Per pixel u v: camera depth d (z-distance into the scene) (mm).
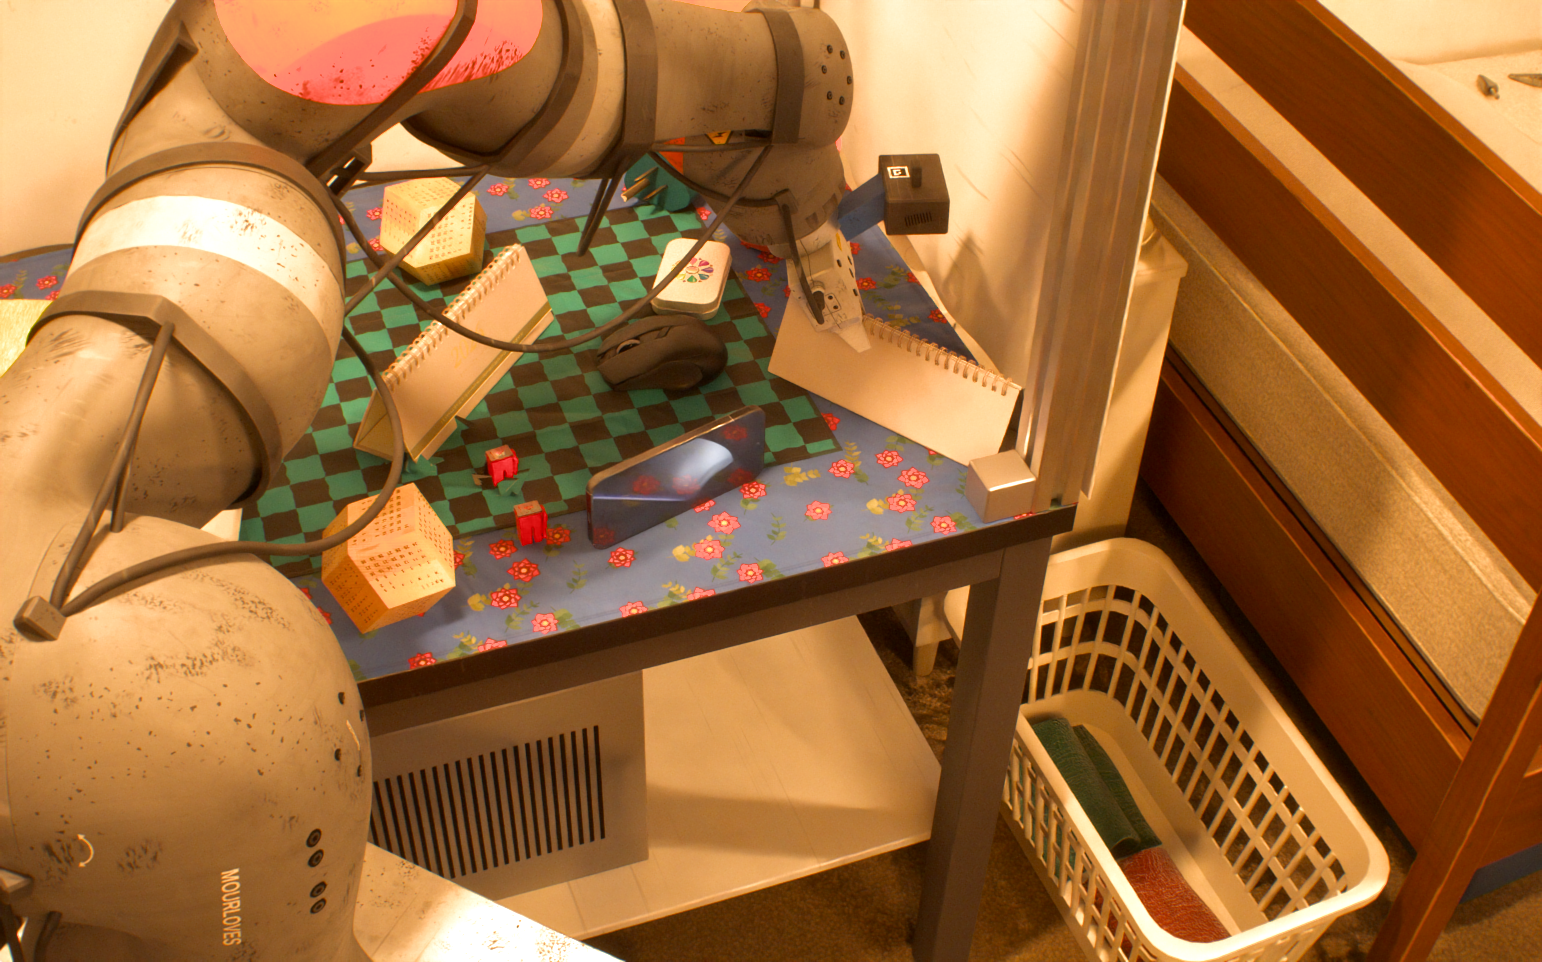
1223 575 1989
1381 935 1800
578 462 1410
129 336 766
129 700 646
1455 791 1631
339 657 734
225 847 672
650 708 1835
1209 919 1912
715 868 1694
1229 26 1732
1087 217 1204
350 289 1563
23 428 731
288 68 906
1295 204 1699
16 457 721
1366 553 1777
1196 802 2060
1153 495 2441
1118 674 2087
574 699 1508
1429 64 2268
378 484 1383
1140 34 1124
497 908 1085
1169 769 2095
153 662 655
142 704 648
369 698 1253
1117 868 1690
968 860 1709
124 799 647
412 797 1515
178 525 716
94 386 751
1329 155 1628
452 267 1553
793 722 1829
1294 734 1816
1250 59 1712
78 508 721
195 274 789
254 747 669
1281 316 1854
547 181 1697
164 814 654
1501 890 1971
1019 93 1357
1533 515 1463
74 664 646
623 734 1561
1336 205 1825
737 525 1366
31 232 1587
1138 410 1983
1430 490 1669
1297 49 1635
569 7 1066
